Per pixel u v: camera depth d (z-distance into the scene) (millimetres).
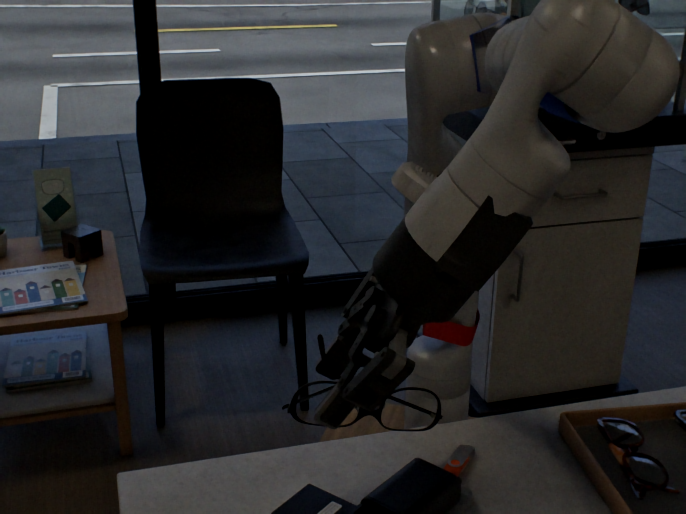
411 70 878
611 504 992
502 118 598
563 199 2294
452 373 1249
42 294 2241
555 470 1066
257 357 2850
